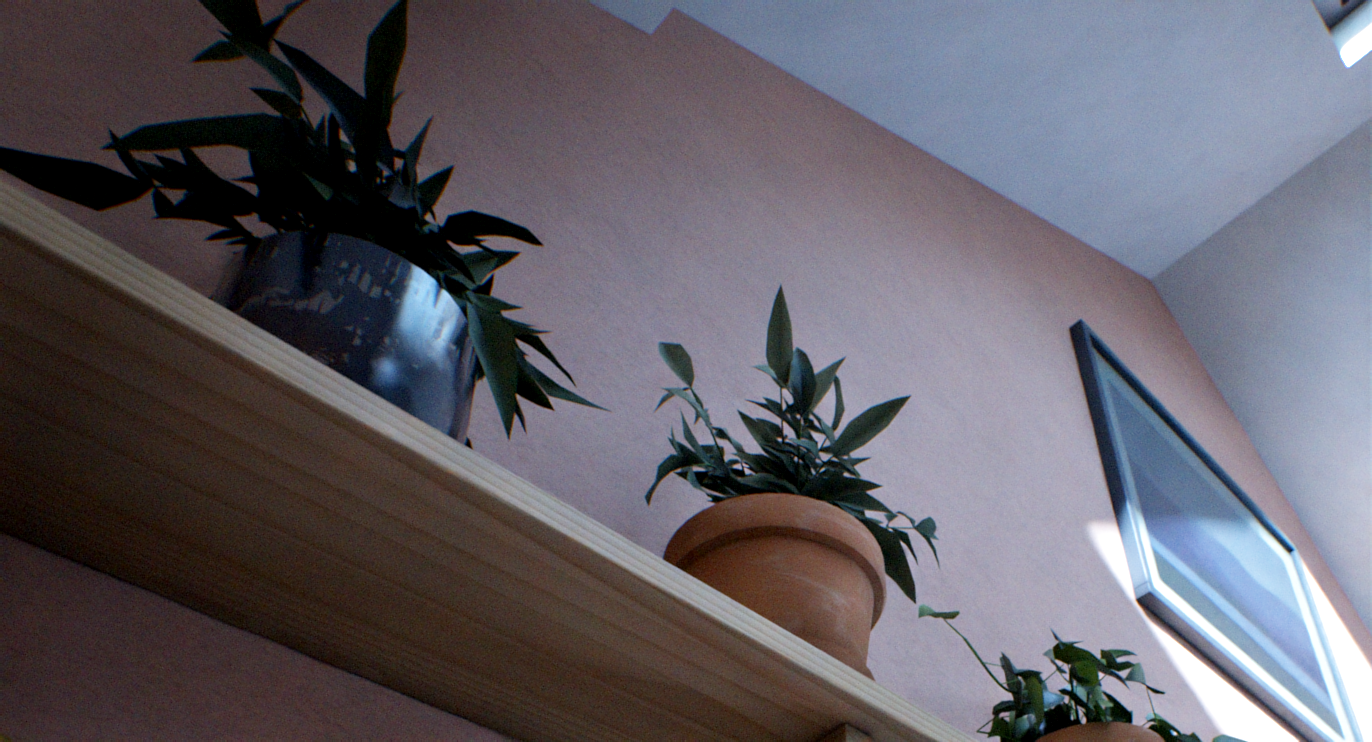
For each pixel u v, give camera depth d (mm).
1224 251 3358
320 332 652
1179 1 2235
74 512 668
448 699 849
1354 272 3277
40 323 566
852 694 890
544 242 1206
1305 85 2770
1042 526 1942
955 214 2294
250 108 969
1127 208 2954
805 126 1889
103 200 696
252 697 752
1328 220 3237
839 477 1058
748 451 1338
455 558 727
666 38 1632
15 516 667
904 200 2102
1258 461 3538
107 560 702
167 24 939
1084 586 1973
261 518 685
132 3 920
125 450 634
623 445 1163
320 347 648
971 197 2424
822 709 902
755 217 1608
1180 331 3469
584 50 1440
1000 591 1705
